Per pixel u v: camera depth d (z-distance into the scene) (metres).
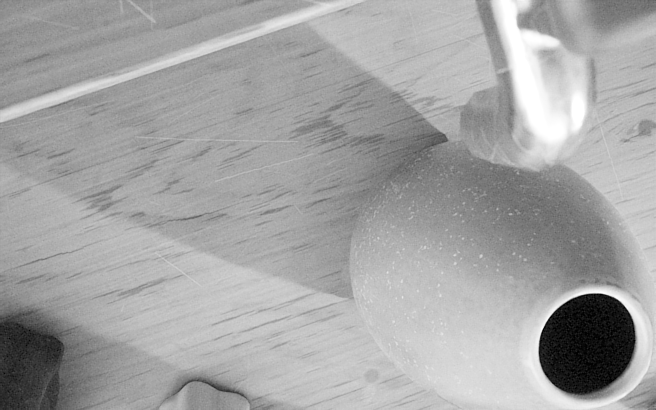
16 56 0.167
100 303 0.304
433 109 0.309
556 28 0.097
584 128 0.122
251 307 0.311
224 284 0.308
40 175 0.295
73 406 0.308
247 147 0.302
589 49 0.094
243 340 0.312
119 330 0.306
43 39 0.167
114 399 0.310
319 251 0.311
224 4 0.170
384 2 0.301
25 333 0.295
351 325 0.317
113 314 0.305
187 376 0.312
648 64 0.316
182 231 0.304
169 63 0.175
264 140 0.303
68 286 0.302
